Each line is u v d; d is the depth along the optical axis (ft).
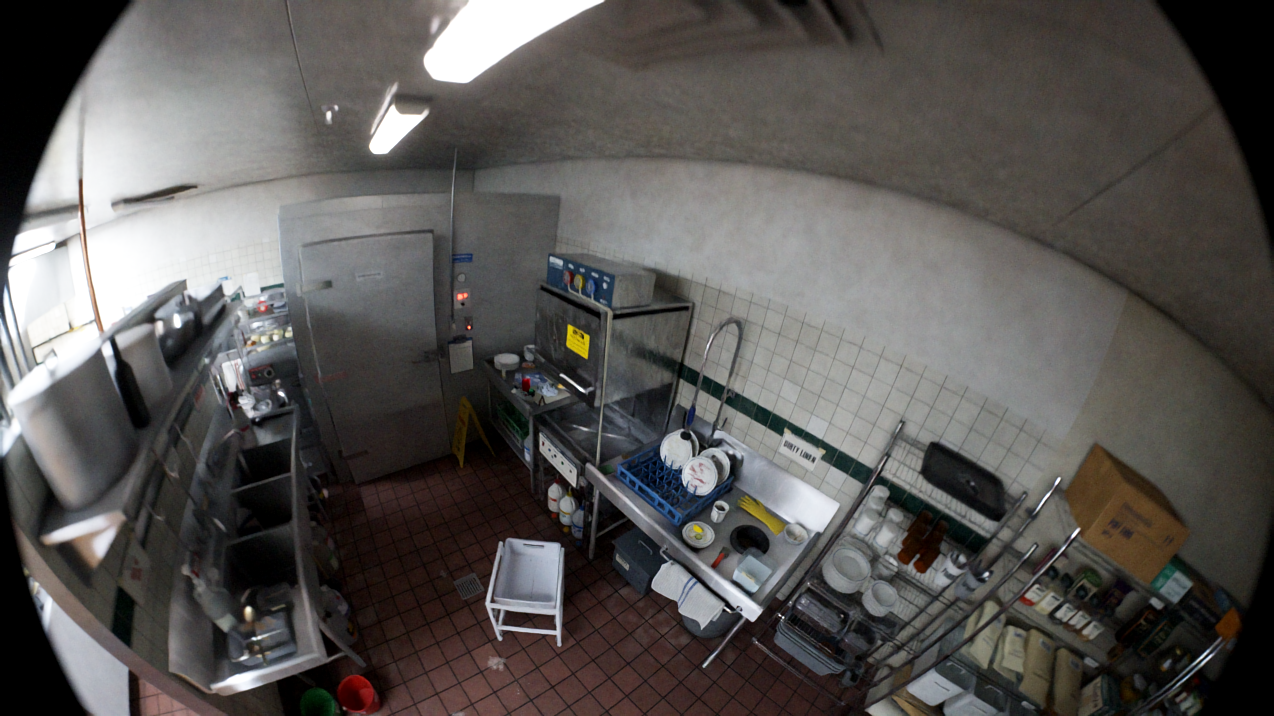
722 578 4.969
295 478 4.809
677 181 6.721
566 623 6.636
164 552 1.829
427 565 7.031
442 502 8.805
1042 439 3.170
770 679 5.882
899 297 4.450
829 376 5.576
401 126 3.271
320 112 2.534
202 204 5.954
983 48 0.678
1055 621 2.181
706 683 5.788
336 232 5.947
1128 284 1.750
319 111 2.487
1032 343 3.126
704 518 6.316
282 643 2.366
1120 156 0.565
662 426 8.371
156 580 1.458
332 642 4.615
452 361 9.583
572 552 8.339
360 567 6.367
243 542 3.426
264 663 2.037
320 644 2.816
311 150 4.647
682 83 2.418
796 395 6.101
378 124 3.752
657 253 7.601
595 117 4.005
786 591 7.092
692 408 6.161
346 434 7.730
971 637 3.021
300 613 3.023
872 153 2.883
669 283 7.577
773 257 5.774
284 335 7.704
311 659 2.537
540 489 9.427
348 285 6.459
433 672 4.950
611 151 6.906
